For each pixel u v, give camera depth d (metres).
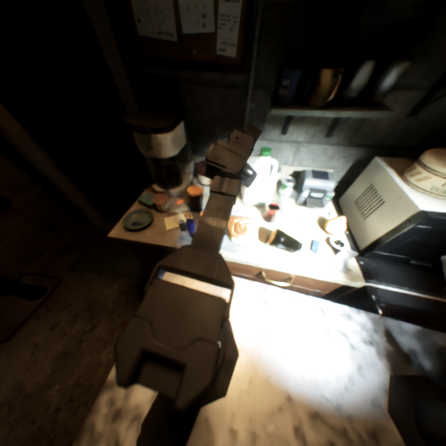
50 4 0.722
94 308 1.320
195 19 0.605
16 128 1.149
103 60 0.803
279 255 0.642
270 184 0.741
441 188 0.543
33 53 0.850
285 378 0.474
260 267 0.700
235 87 0.723
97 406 0.440
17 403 1.031
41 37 0.802
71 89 0.928
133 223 0.724
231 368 0.475
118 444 0.406
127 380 0.143
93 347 1.172
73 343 1.188
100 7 0.635
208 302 0.175
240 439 0.411
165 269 0.201
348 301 0.719
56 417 0.993
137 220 0.738
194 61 0.678
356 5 0.546
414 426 0.435
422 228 0.545
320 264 0.623
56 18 0.746
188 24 0.616
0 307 1.333
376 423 0.438
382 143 0.786
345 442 0.417
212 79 0.717
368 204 0.719
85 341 1.193
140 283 1.442
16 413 1.009
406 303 0.612
